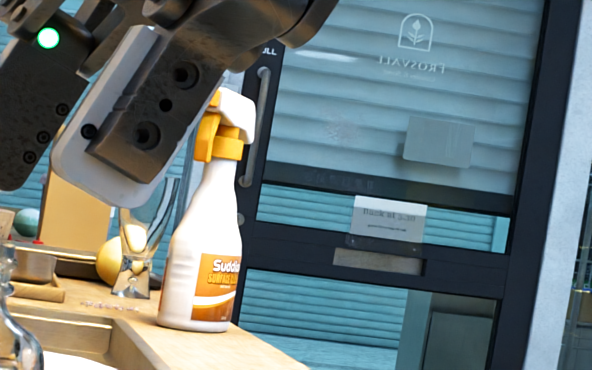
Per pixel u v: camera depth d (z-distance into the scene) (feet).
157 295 5.673
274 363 3.597
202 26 1.012
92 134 1.012
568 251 14.743
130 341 3.669
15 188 1.239
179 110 1.019
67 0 40.091
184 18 1.016
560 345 14.737
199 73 1.026
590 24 14.786
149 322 4.322
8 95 1.232
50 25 1.252
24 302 4.402
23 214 10.186
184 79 1.032
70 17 1.316
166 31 1.027
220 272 4.215
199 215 4.219
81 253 6.150
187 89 1.021
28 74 1.239
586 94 14.777
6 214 1.100
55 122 1.253
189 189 14.051
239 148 4.288
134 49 1.026
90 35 1.281
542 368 14.696
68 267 5.916
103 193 1.020
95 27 1.337
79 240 7.701
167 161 1.017
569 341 15.568
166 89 1.014
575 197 14.756
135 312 4.638
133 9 1.258
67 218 7.692
